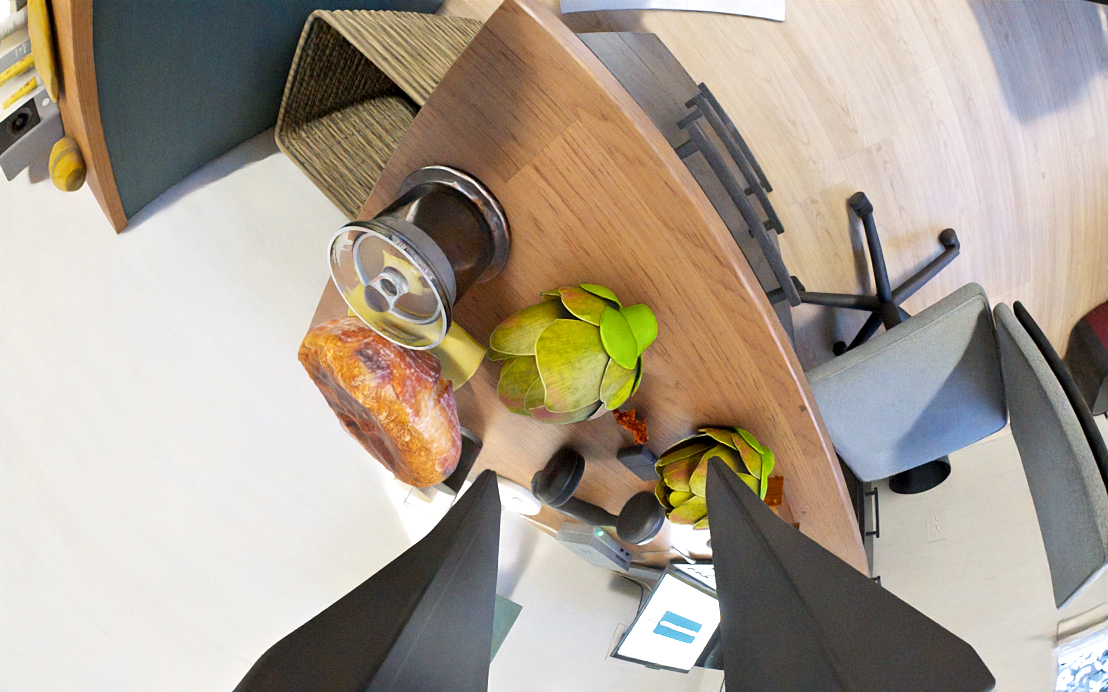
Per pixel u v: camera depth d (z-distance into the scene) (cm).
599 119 19.0
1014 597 37.0
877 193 66.3
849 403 58.6
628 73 32.3
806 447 30.8
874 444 61.4
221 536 41.3
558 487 41.5
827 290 90.3
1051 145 26.2
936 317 40.5
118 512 29.3
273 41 41.3
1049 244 39.7
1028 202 39.6
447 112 21.6
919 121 49.2
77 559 20.0
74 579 18.0
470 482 74.4
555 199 23.8
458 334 38.2
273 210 62.4
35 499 16.8
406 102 83.2
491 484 9.0
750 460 27.7
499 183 24.4
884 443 60.1
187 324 46.6
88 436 28.6
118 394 34.7
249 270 56.9
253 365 54.0
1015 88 26.6
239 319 53.9
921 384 48.0
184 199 48.6
